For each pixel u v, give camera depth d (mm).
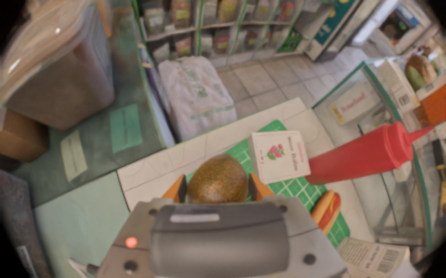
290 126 279
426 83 170
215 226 54
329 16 1307
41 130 164
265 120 273
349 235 209
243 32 1199
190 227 52
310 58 1943
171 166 216
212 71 959
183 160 223
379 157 108
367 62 162
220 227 53
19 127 105
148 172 207
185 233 50
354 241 177
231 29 1151
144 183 200
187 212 60
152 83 362
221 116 853
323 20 1333
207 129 841
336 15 1219
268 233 51
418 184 115
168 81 845
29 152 136
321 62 1977
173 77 876
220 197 136
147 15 688
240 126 260
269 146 220
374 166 116
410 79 214
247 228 53
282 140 228
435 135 166
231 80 1475
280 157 216
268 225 54
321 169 198
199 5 755
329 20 1339
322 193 234
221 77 1469
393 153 94
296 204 87
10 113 85
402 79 135
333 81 1852
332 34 1414
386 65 150
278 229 52
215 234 51
